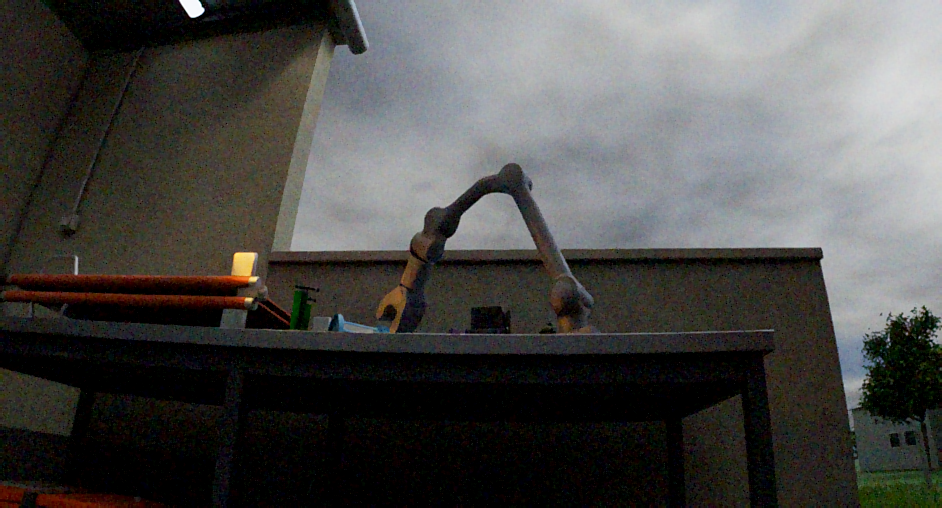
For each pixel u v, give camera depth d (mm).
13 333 1104
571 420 1507
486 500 1521
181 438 1664
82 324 1067
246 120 2214
